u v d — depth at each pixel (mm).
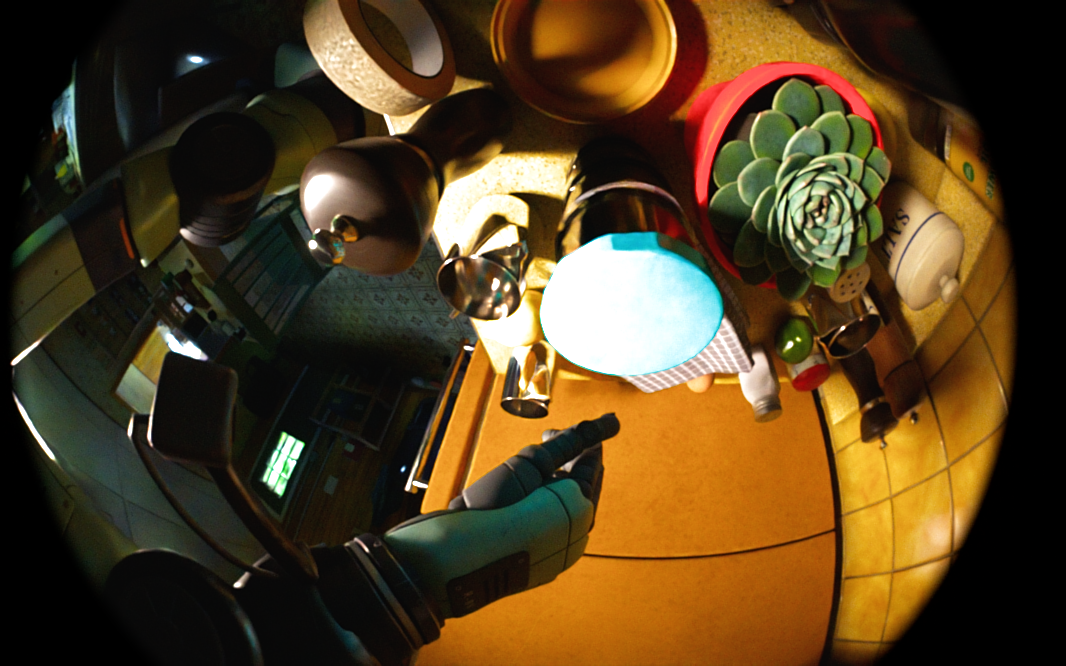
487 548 97
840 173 66
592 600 242
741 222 114
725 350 224
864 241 73
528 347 368
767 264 114
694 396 400
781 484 261
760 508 253
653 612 209
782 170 80
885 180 54
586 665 176
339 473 2483
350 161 74
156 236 128
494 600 95
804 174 74
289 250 1073
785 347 236
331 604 53
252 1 450
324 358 3260
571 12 119
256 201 218
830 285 99
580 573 271
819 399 327
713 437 347
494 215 210
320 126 252
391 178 79
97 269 69
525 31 135
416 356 2515
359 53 85
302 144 239
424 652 207
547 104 163
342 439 2636
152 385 3913
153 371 4251
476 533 100
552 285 105
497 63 145
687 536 267
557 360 374
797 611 119
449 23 138
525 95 160
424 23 128
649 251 84
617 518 311
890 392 116
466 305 234
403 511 2157
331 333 2633
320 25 70
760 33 87
